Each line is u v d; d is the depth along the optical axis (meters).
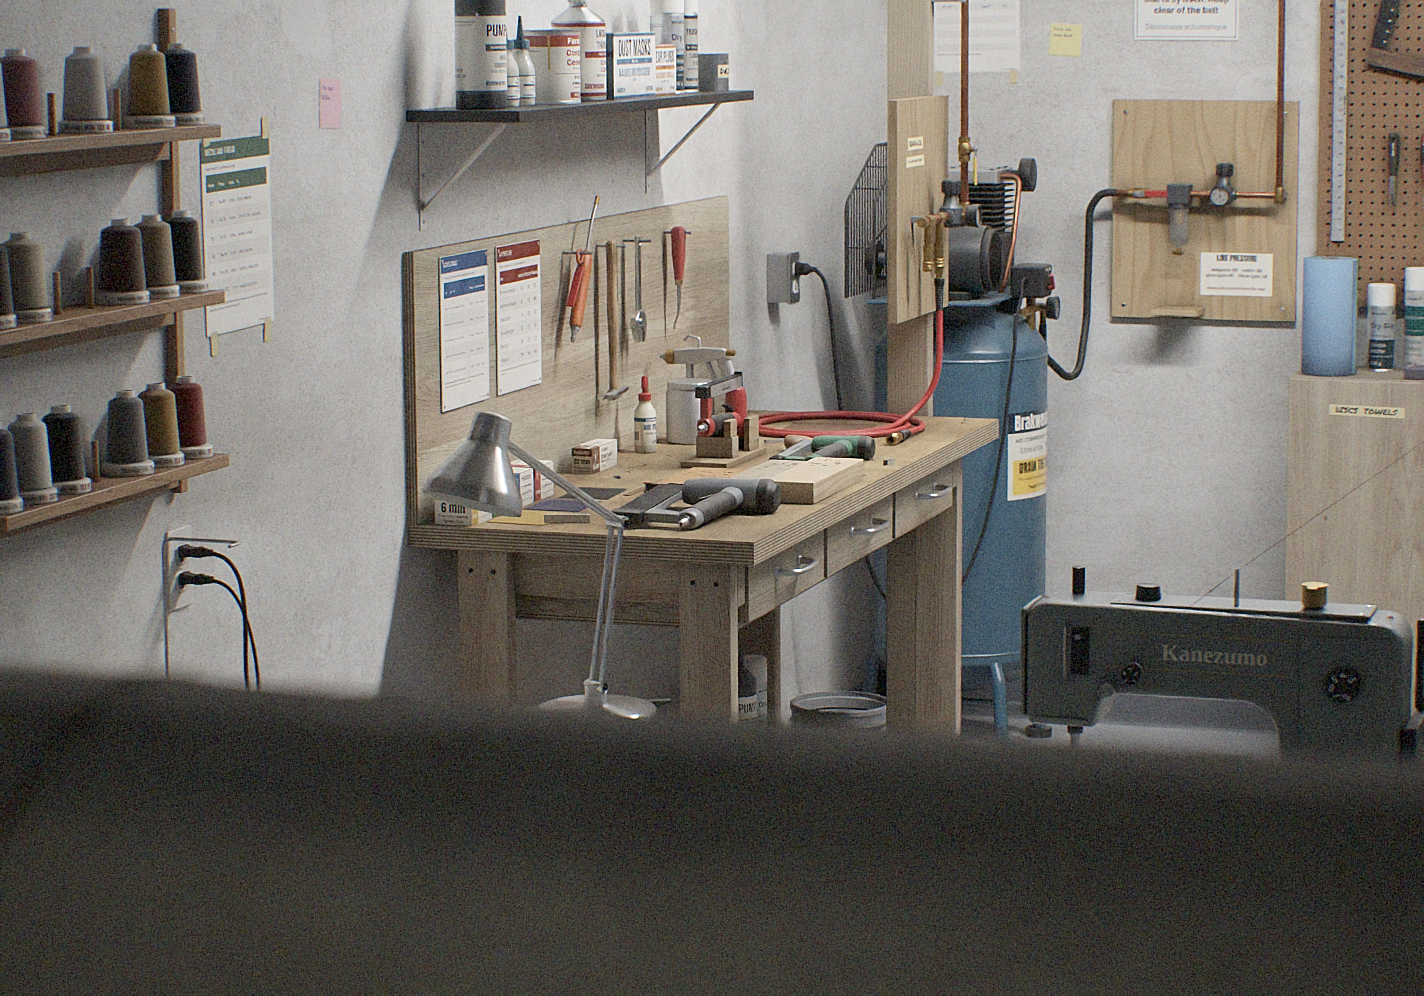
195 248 4.449
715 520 5.379
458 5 5.263
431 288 5.353
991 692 8.003
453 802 0.695
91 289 4.224
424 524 5.350
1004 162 7.810
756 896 0.660
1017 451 7.408
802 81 7.292
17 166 4.112
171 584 4.572
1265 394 7.688
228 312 4.710
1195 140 7.638
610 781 0.695
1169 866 0.645
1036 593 7.515
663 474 5.903
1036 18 7.736
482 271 5.544
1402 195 7.495
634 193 6.298
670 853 0.673
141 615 4.504
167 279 4.369
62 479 4.154
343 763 0.713
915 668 6.689
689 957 0.655
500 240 5.623
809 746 0.701
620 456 6.139
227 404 4.723
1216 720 7.832
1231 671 3.827
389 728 0.726
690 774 0.694
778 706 6.817
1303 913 0.630
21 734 0.740
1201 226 7.662
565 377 5.942
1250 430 7.711
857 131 7.719
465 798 0.696
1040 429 7.468
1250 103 7.585
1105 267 7.768
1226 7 7.585
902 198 6.390
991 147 7.815
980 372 7.346
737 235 6.903
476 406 5.554
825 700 7.171
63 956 0.692
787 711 7.383
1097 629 3.872
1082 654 3.880
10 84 4.001
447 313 5.411
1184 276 7.692
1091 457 7.844
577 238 5.969
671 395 6.293
